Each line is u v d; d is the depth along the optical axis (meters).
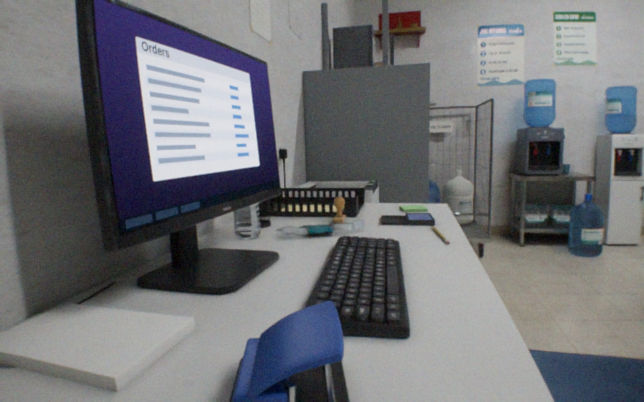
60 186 0.637
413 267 0.764
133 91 0.539
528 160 3.543
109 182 0.492
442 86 4.000
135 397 0.384
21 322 0.544
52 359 0.418
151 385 0.405
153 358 0.450
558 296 2.464
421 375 0.416
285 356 0.343
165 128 0.598
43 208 0.604
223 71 0.770
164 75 0.603
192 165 0.656
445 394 0.382
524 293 2.542
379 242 0.873
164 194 0.587
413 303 0.598
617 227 3.471
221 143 0.746
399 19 3.942
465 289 0.648
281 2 1.750
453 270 0.742
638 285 2.535
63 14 0.629
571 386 0.810
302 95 2.091
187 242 0.780
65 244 0.646
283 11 1.778
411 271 0.741
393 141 2.032
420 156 2.014
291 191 1.694
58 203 0.633
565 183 3.876
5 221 0.536
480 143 3.992
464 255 0.835
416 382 0.404
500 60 3.862
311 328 0.375
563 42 3.723
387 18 2.456
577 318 2.141
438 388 0.392
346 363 0.442
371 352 0.464
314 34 2.353
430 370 0.424
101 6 0.487
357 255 0.767
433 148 4.088
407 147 2.021
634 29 3.571
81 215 0.682
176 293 0.662
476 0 3.841
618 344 1.821
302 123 2.090
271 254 0.830
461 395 0.379
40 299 0.592
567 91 3.773
